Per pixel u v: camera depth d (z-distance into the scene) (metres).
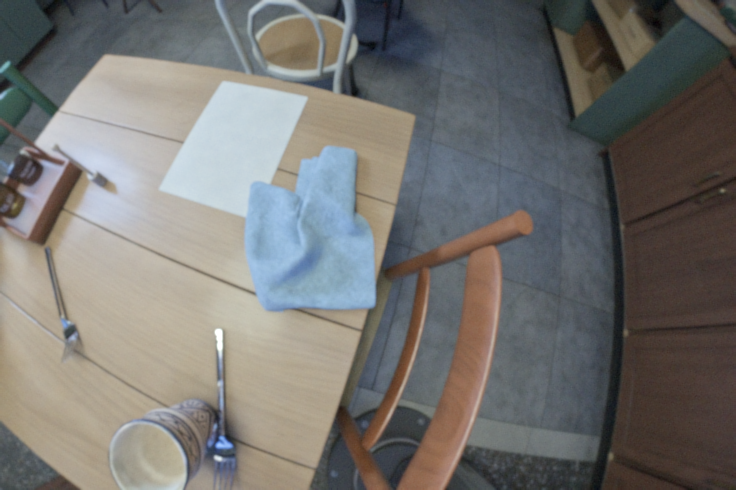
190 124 0.435
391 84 1.466
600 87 1.286
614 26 1.079
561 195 1.229
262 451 0.276
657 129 0.902
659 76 0.847
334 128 0.428
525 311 1.035
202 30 1.676
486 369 0.241
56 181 0.362
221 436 0.272
